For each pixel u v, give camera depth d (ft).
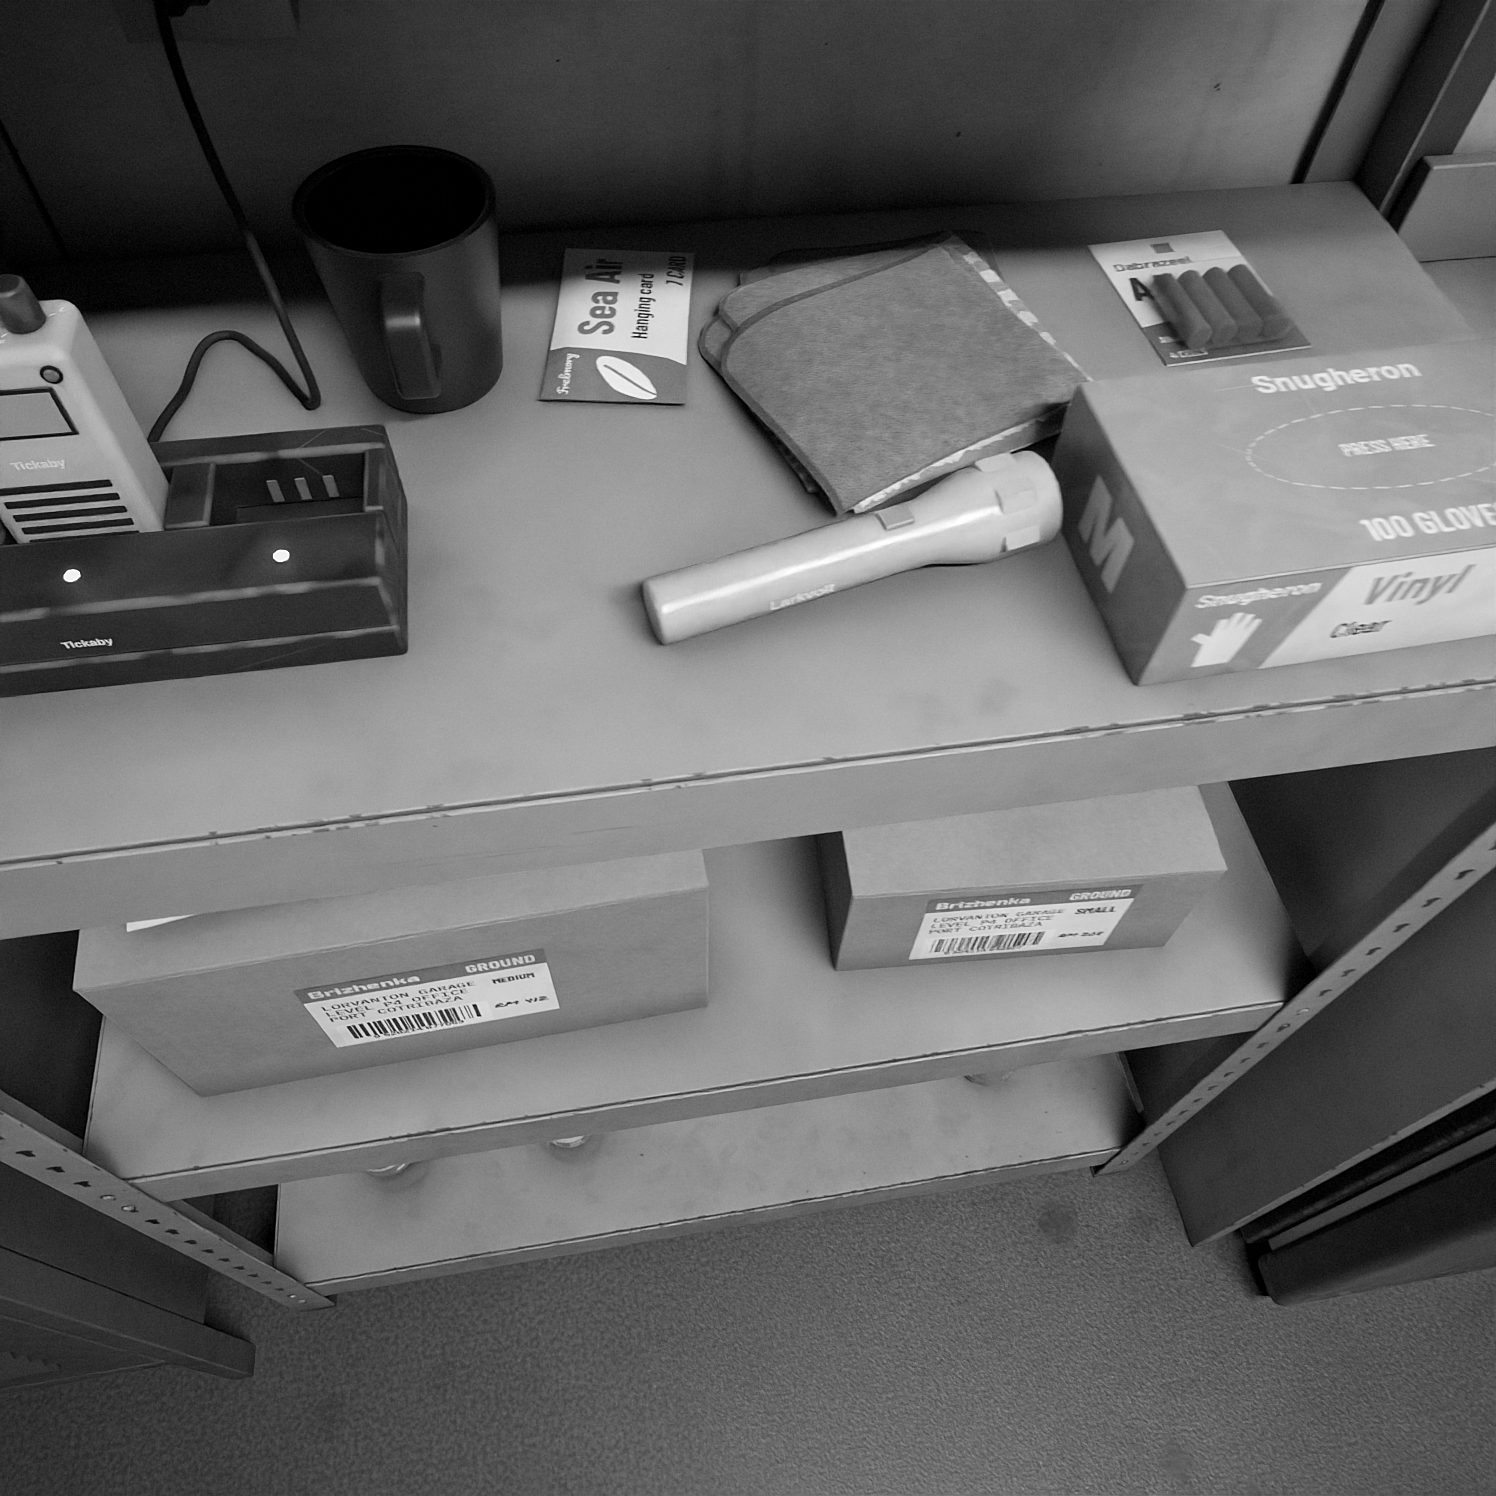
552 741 1.586
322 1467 3.710
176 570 1.517
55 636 1.508
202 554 1.533
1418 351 1.775
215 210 2.144
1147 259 2.246
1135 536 1.602
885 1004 2.843
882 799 1.681
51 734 1.564
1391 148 2.334
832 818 1.704
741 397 1.929
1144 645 1.622
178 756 1.551
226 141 2.047
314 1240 3.778
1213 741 1.701
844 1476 3.746
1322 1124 3.256
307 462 1.661
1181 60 2.211
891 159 2.280
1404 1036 2.858
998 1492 3.737
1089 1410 3.874
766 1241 4.132
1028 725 1.628
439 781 1.544
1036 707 1.646
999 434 1.879
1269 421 1.674
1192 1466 3.796
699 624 1.635
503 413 1.947
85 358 1.393
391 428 1.917
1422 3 2.161
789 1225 4.164
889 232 2.274
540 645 1.677
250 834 1.498
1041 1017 2.839
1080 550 1.778
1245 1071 3.349
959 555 1.719
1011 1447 3.807
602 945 2.411
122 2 1.691
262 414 1.925
